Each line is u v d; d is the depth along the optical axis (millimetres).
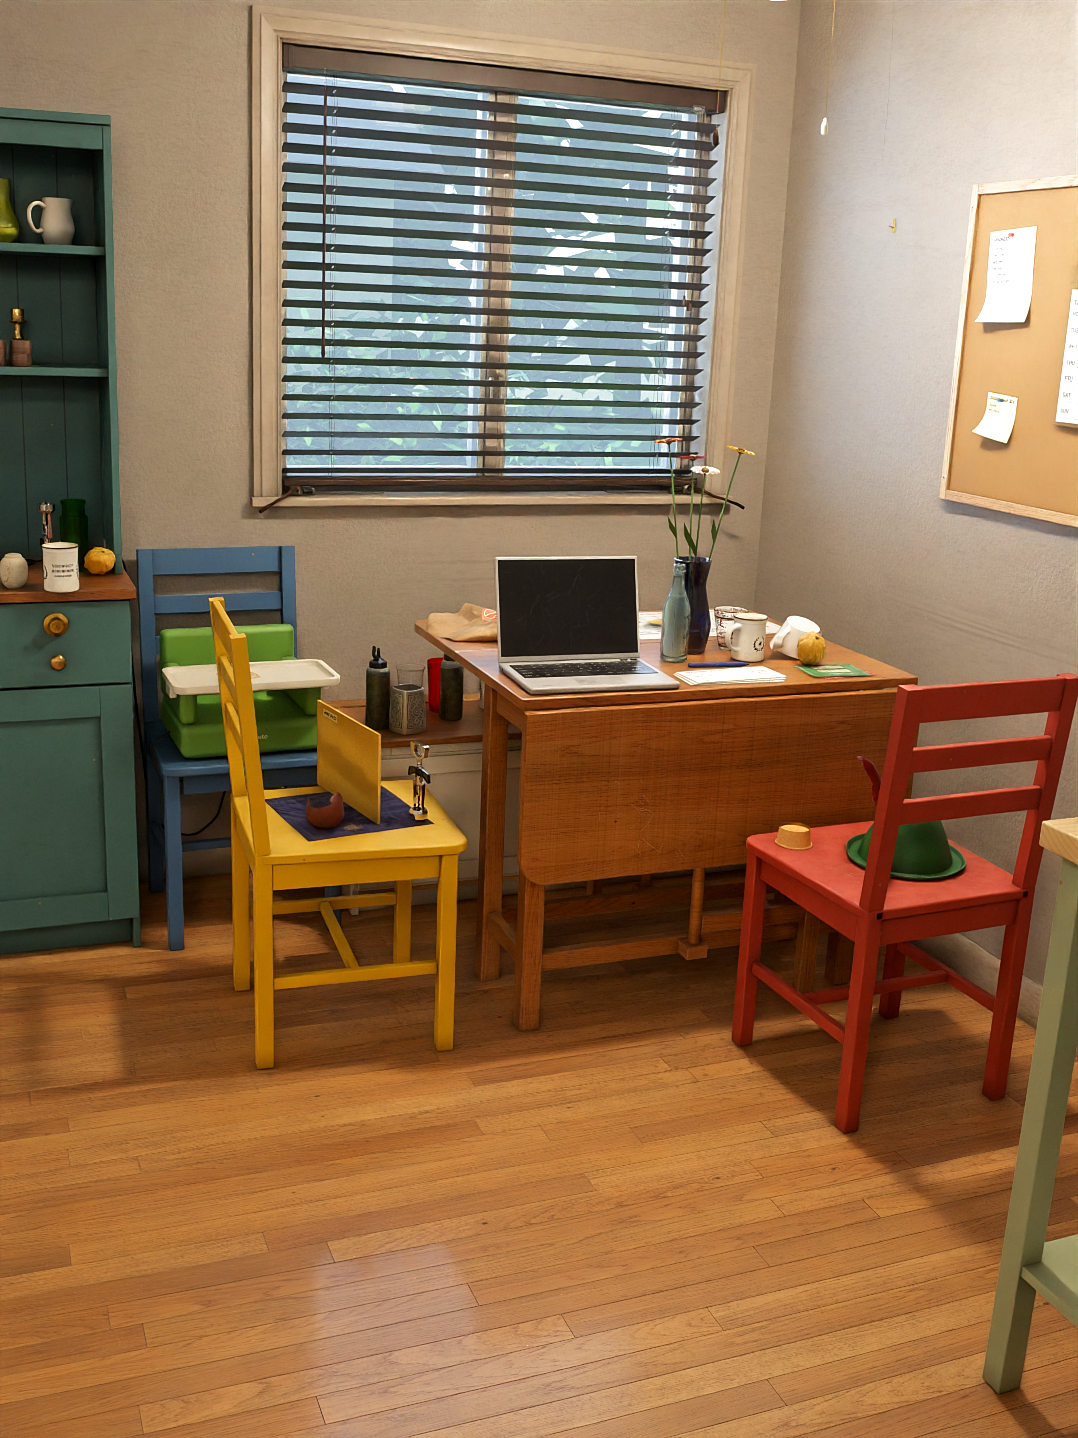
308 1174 2535
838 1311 2235
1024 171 3075
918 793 3563
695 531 4128
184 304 3467
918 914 2667
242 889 3143
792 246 3950
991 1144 2720
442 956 2925
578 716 2838
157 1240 2333
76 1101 2730
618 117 3764
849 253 3701
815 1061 3008
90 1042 2952
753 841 2953
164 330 3465
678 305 3987
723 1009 3222
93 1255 2287
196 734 3287
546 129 3705
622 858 2959
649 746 2914
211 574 3658
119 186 3346
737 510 4160
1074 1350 2163
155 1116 2693
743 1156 2650
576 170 3766
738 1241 2400
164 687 3464
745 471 4137
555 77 3660
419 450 3789
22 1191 2443
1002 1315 2048
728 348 4000
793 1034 3120
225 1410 1975
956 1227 2460
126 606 3168
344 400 3721
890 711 3111
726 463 4092
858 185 3645
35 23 3193
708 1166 2614
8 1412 1948
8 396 3365
